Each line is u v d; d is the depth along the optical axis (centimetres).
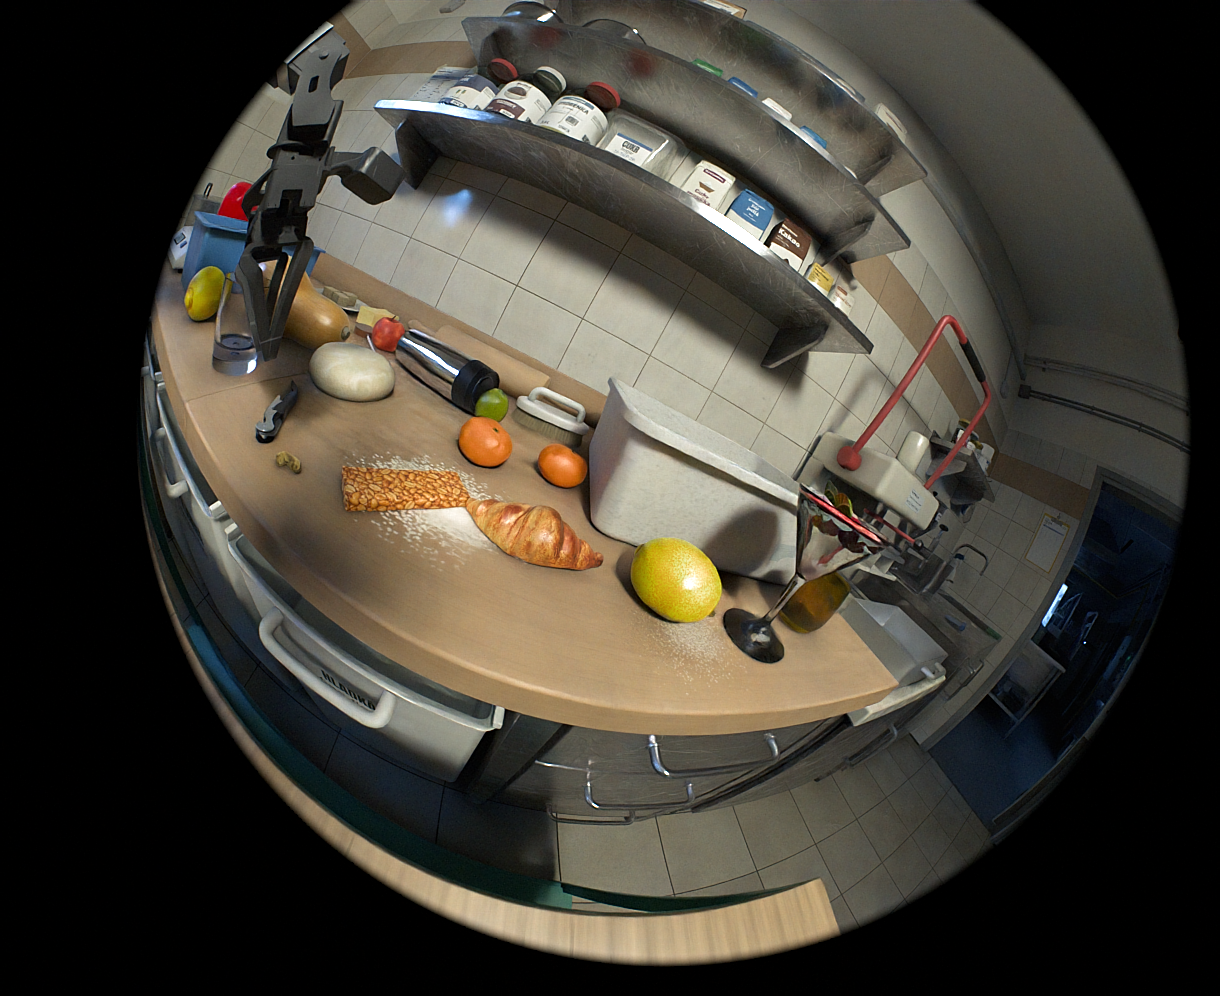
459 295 65.9
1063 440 84.3
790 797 56.3
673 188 45.9
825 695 22.0
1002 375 117.2
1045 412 102.0
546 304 71.4
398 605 12.3
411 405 34.0
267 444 11.1
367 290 55.6
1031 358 115.9
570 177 51.5
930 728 84.1
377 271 57.4
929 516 72.1
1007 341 112.7
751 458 73.9
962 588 124.5
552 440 54.2
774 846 33.7
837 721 35.3
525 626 17.4
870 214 56.0
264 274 13.0
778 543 40.2
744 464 73.7
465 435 30.6
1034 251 74.9
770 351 82.8
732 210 56.8
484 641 14.3
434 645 11.8
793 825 42.5
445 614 14.2
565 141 39.7
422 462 26.0
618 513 33.1
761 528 38.3
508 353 69.5
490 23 22.0
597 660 17.8
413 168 46.3
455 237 61.2
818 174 54.2
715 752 24.9
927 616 74.6
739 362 84.3
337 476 16.1
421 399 37.3
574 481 39.0
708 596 23.7
